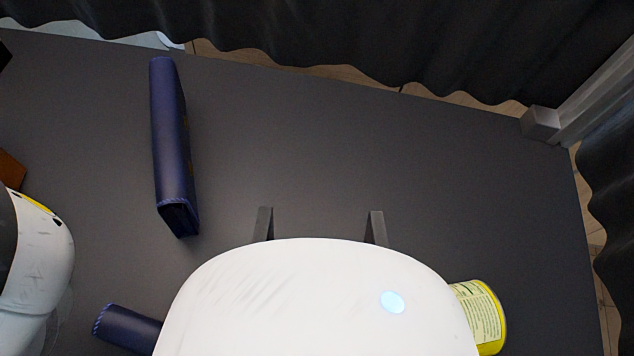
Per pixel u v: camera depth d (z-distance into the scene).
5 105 0.440
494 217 0.439
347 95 0.503
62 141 0.425
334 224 0.414
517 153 0.490
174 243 0.384
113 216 0.390
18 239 0.134
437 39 0.456
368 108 0.496
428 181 0.453
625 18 0.374
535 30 0.406
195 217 0.353
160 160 0.328
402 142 0.476
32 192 0.391
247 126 0.462
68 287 0.258
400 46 0.454
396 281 0.072
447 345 0.065
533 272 0.411
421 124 0.494
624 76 0.374
